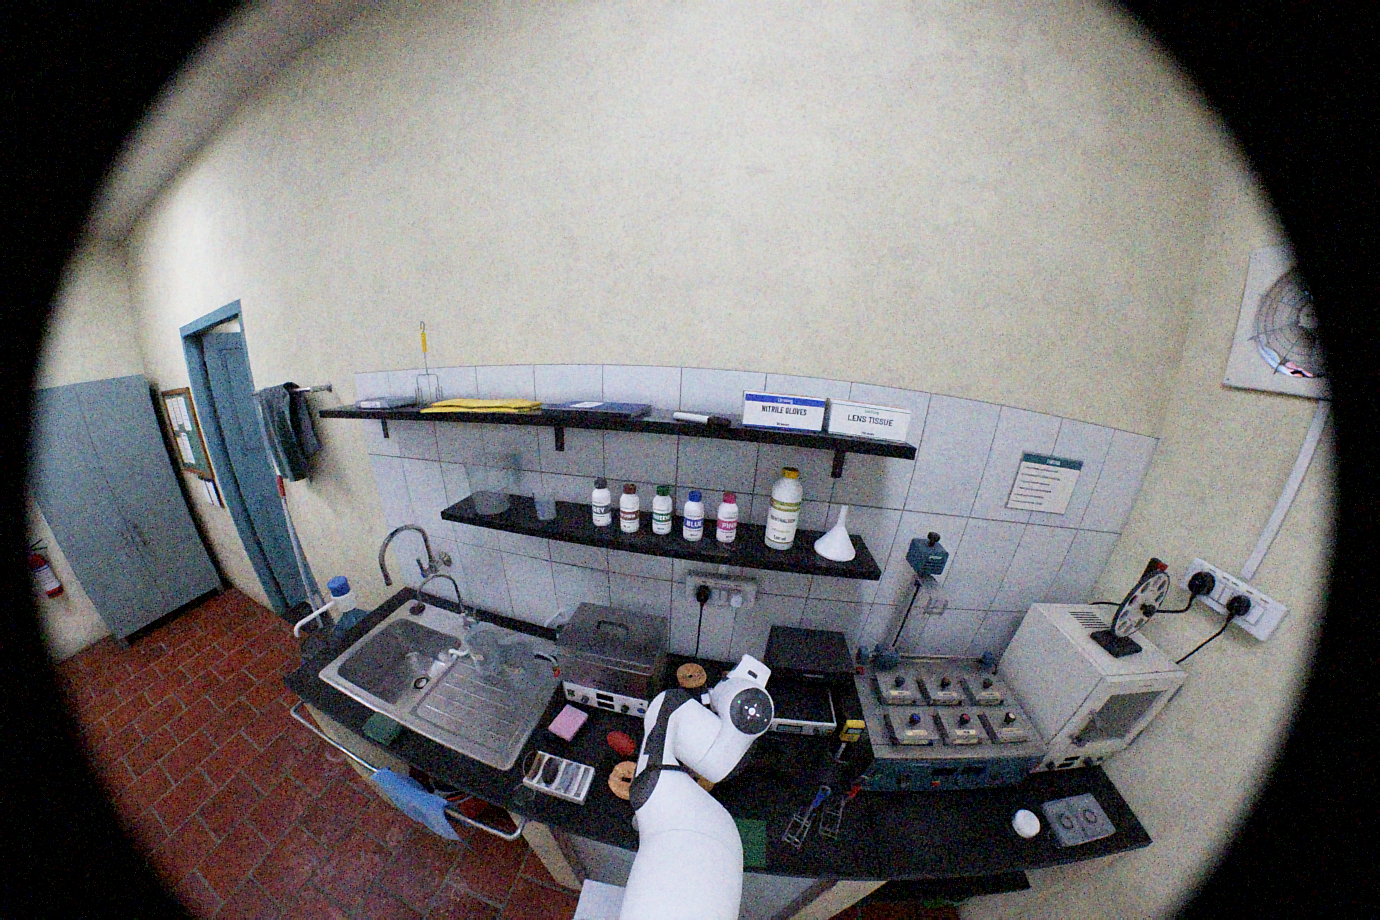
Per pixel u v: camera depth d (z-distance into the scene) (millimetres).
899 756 605
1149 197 421
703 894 202
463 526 1103
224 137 716
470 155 690
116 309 1128
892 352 708
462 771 669
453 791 1020
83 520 968
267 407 1035
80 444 935
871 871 503
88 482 994
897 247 627
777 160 608
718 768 461
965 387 697
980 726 617
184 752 876
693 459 876
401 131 677
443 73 605
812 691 907
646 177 665
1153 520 605
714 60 540
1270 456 323
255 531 1783
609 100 605
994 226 559
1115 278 516
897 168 565
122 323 1190
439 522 1121
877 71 489
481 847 1011
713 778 463
